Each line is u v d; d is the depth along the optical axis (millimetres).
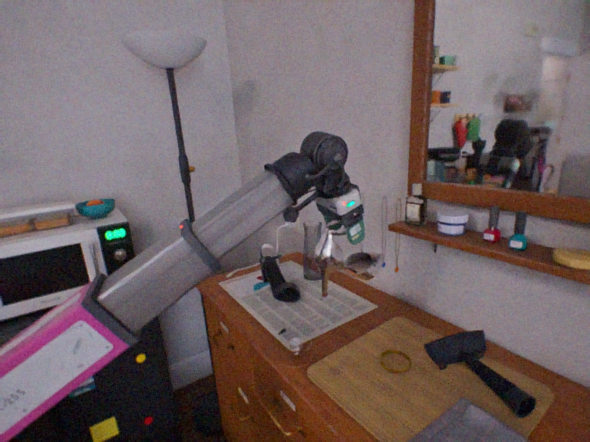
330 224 711
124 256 1189
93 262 1120
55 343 477
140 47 1128
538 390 645
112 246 1180
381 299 1022
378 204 1033
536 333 725
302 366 754
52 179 1370
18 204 1325
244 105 1636
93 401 1131
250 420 1055
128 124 1486
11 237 1079
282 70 1311
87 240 1133
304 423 725
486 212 762
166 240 545
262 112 1506
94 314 485
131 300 510
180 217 1701
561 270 572
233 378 1119
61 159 1374
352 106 1040
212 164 1740
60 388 495
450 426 573
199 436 1570
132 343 516
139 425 1243
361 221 652
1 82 1226
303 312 973
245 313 988
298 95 1258
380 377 702
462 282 848
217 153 1744
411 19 818
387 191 992
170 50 1145
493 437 546
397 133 920
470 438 547
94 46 1361
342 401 647
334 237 1252
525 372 698
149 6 1441
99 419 1155
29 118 1291
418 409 618
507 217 726
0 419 475
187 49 1172
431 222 873
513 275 740
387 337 832
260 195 552
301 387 693
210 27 1599
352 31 979
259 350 818
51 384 488
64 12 1287
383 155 977
